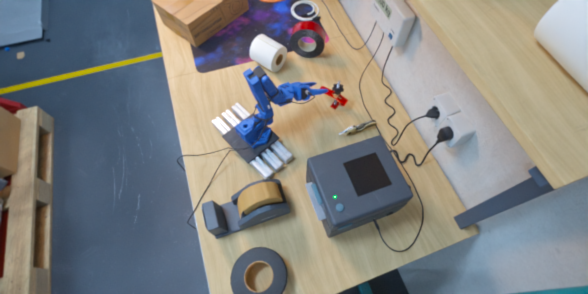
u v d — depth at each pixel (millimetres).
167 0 1094
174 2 1090
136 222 1701
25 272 1434
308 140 972
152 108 2057
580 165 303
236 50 1140
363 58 1144
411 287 1518
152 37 2362
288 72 1100
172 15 1062
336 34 1198
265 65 1052
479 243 889
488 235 840
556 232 632
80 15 2448
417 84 946
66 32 2356
